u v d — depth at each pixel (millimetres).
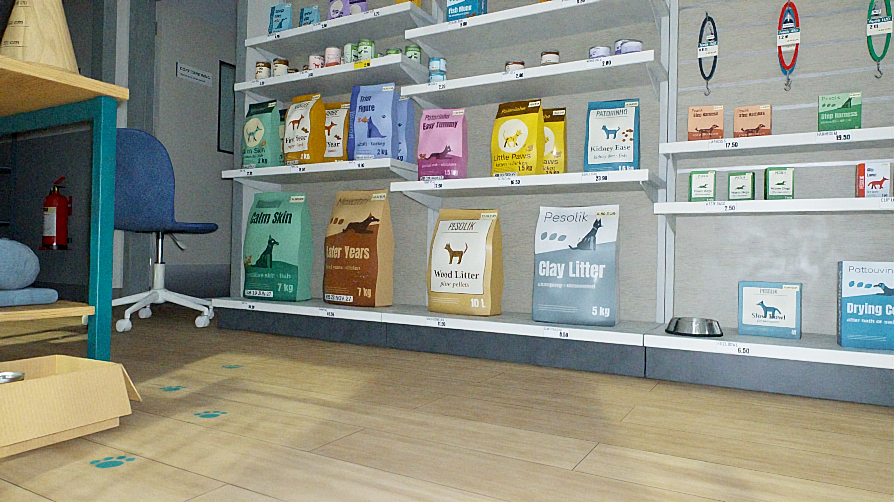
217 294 4365
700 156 2070
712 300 2085
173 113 4022
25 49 1420
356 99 2519
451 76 2633
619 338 1847
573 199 2344
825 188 1924
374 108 2465
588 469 1032
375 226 2528
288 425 1256
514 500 895
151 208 2661
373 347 2318
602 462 1069
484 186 2135
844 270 1630
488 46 2504
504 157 2176
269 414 1337
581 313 2013
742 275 2040
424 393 1570
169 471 982
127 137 2630
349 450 1105
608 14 2150
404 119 2602
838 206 1668
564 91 2315
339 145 2757
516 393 1592
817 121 1939
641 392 1635
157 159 2644
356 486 936
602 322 1994
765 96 2015
